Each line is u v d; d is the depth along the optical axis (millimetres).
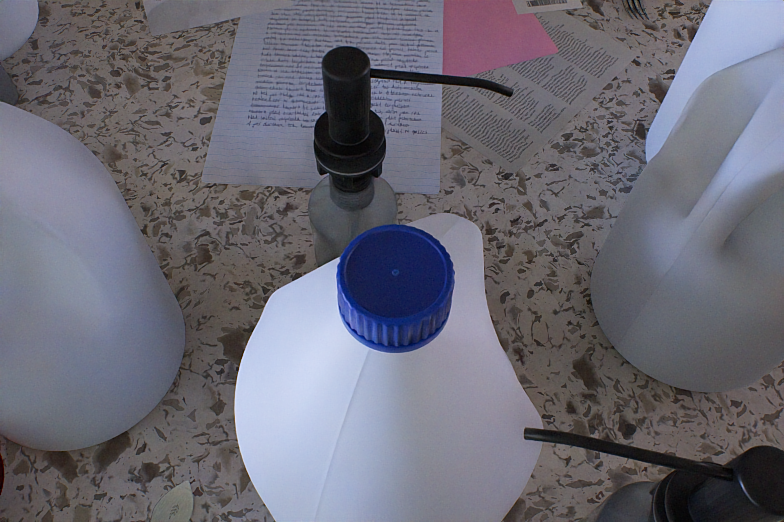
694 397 521
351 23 724
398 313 234
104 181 390
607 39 720
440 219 315
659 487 321
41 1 737
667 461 269
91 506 473
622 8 746
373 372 254
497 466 289
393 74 374
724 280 407
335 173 418
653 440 503
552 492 483
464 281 278
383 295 237
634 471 491
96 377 420
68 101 664
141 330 439
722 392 523
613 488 485
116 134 644
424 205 608
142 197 607
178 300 556
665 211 430
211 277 567
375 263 244
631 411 514
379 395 256
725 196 363
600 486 486
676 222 418
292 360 277
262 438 296
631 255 466
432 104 668
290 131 648
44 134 363
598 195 616
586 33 724
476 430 274
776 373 532
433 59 698
